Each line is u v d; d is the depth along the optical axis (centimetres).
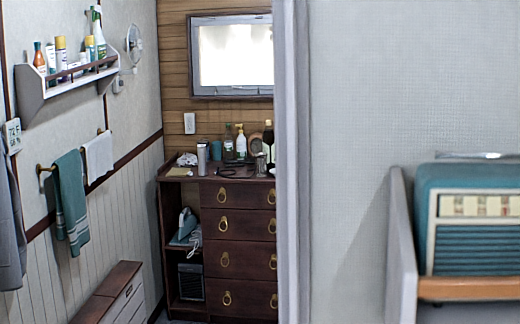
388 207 75.0
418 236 59.5
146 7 326.4
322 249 78.1
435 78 69.9
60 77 213.2
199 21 340.0
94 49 240.4
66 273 232.1
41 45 208.6
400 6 68.6
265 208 315.5
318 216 77.1
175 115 358.0
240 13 328.7
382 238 76.1
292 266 73.6
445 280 52.7
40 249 210.3
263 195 313.9
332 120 73.6
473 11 66.9
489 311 58.4
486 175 57.0
